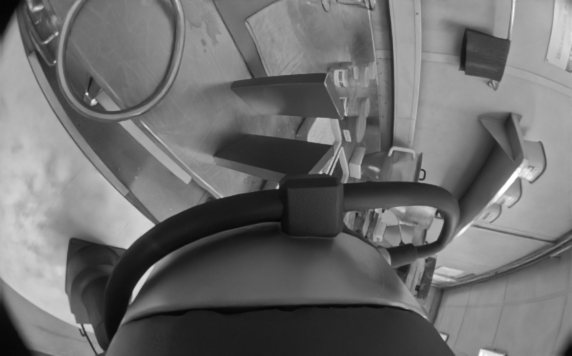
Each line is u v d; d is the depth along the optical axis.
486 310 1.622
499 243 1.213
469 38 0.390
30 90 0.109
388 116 0.892
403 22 0.488
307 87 0.229
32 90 0.113
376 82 0.758
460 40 0.456
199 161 0.272
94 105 0.612
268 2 0.300
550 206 0.625
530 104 0.428
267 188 0.401
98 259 0.213
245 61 0.300
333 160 0.653
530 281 1.008
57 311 0.142
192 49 0.219
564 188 0.486
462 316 2.209
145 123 0.193
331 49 0.562
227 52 0.267
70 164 0.200
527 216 0.811
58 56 0.083
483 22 0.360
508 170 0.513
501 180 0.562
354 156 0.938
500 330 1.107
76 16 0.084
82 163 0.219
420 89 0.695
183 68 0.217
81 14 0.087
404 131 0.861
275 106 0.307
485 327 1.434
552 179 0.529
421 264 1.749
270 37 0.325
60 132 0.176
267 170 0.235
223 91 0.281
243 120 0.330
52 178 0.172
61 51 0.083
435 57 0.556
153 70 0.184
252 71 0.317
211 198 1.346
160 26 0.171
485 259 1.570
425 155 0.967
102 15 0.109
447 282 3.068
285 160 0.248
